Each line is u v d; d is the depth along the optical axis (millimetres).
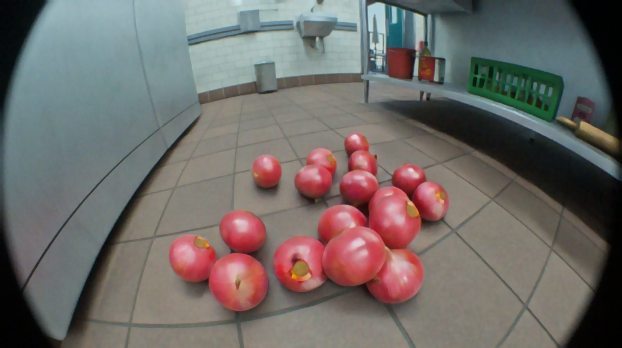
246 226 253
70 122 171
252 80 2091
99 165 256
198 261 210
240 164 560
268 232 328
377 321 179
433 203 279
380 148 591
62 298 83
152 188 472
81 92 193
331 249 190
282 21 1793
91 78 217
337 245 187
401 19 2339
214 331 170
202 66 1794
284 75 2182
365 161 389
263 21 1746
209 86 1946
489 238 241
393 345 147
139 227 327
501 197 323
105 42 238
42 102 98
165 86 641
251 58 1947
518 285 147
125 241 287
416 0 705
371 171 390
